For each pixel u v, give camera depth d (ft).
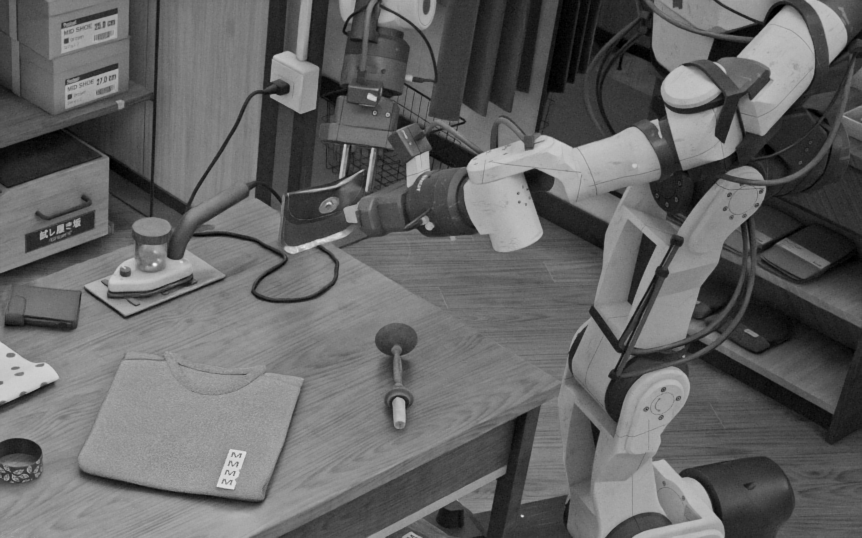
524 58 14.247
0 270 13.434
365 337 8.451
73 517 7.306
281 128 15.787
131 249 8.993
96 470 7.478
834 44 7.175
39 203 13.333
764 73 7.038
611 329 9.098
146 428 7.745
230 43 12.685
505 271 14.072
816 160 7.455
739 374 12.983
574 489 9.965
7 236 13.299
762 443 12.405
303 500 7.458
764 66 7.058
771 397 12.837
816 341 12.931
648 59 13.259
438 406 8.033
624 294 9.213
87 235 13.833
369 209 7.759
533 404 8.169
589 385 9.318
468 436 7.947
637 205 8.981
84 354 8.239
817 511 11.829
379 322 8.559
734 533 10.129
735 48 7.869
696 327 13.010
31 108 13.051
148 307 8.551
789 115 8.387
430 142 15.454
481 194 7.380
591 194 7.306
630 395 9.070
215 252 9.004
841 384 12.507
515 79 13.925
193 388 8.012
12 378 7.943
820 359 12.746
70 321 8.361
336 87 16.115
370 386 8.134
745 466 10.209
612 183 7.250
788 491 10.198
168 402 7.909
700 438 12.420
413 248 14.291
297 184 9.297
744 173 8.423
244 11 12.434
